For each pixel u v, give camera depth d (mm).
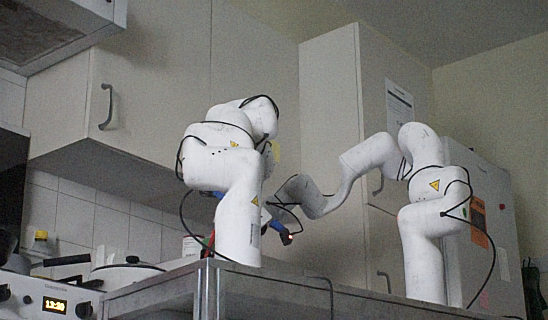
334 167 3149
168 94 2763
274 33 3321
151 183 2807
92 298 1965
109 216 2869
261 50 3226
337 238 3051
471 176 3595
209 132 1916
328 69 3300
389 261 3035
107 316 1731
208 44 2986
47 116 2610
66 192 2752
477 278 3410
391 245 3072
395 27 4667
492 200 3704
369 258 2944
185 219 3151
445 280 3336
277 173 3120
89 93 2507
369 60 3272
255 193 1814
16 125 2662
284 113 3245
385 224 3075
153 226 3016
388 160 2498
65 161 2623
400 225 2197
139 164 2651
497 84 4817
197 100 2868
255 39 3212
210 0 3054
